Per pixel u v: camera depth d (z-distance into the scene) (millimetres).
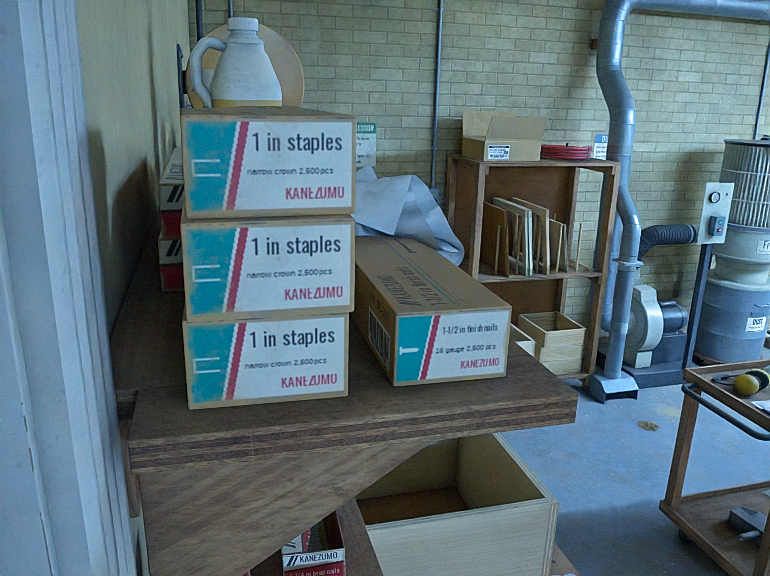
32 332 236
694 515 2664
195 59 899
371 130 3815
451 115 3919
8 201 221
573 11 3927
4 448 237
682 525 2589
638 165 4361
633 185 4396
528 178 4133
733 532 2559
